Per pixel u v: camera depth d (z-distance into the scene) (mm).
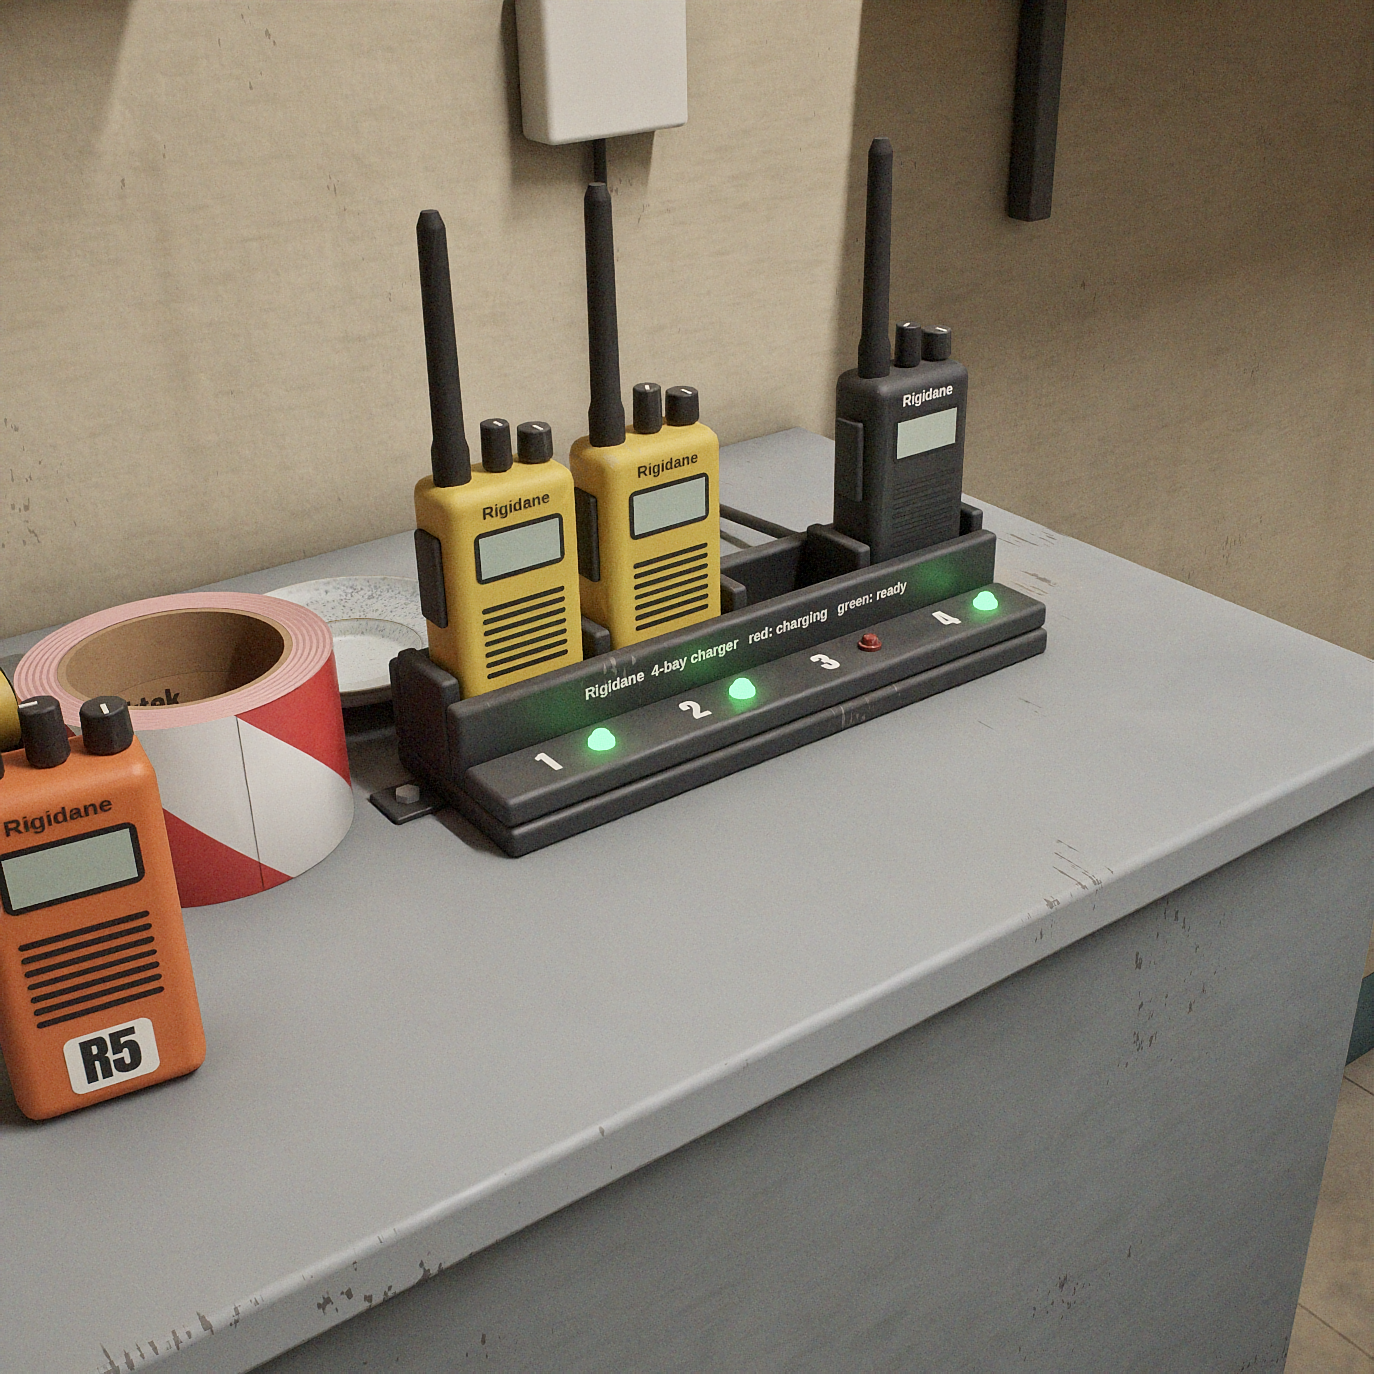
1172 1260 805
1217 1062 759
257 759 602
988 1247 700
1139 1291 796
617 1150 519
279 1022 558
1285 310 1322
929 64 1026
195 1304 455
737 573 764
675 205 956
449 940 596
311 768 624
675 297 979
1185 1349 850
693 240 972
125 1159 504
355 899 619
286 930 603
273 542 886
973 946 591
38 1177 498
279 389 857
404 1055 543
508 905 614
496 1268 529
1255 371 1328
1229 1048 761
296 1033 553
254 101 798
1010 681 759
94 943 496
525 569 650
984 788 680
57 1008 499
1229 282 1269
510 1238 528
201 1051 531
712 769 683
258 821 612
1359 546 1511
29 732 475
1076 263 1165
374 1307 504
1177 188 1198
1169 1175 771
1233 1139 796
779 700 697
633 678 687
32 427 792
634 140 926
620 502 666
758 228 996
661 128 899
